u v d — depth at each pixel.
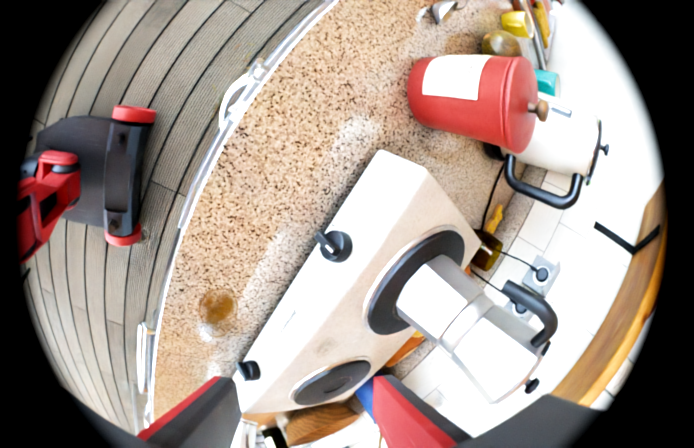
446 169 0.336
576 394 0.163
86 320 0.743
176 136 0.787
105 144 0.501
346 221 0.243
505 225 0.551
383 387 0.063
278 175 0.214
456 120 0.203
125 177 0.590
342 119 0.219
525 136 0.170
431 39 0.216
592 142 0.175
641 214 0.209
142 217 0.833
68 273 0.614
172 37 0.555
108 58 0.415
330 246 0.212
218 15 0.605
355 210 0.239
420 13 0.191
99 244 0.723
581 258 0.356
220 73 0.758
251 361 0.267
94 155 0.485
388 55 0.205
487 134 0.182
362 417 0.618
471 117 0.182
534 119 0.171
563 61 0.455
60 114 0.355
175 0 0.452
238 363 0.258
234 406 0.057
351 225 0.237
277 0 0.682
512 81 0.127
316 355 0.258
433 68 0.197
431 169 0.318
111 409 1.005
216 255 0.216
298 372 0.261
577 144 0.199
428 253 0.251
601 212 0.330
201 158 0.891
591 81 0.357
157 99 0.662
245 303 0.262
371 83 0.214
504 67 0.132
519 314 0.416
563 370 0.282
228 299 0.246
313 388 0.288
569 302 0.348
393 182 0.220
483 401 0.400
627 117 0.242
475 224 0.481
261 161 0.200
